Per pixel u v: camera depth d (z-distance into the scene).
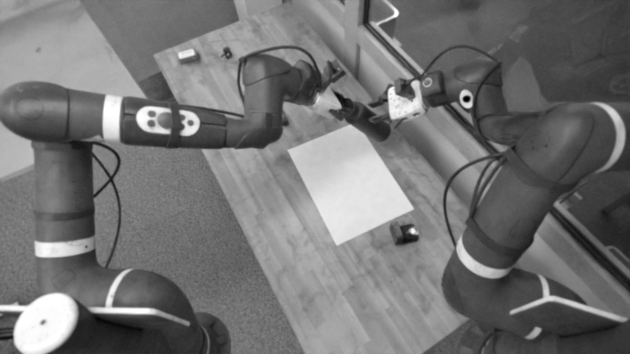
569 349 0.631
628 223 2.022
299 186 1.297
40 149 0.761
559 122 0.505
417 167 1.319
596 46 2.689
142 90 2.376
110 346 0.610
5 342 1.831
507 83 2.547
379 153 1.354
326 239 1.196
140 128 0.665
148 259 2.012
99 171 2.304
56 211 0.757
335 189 1.285
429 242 1.180
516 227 0.593
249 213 1.252
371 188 1.282
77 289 0.761
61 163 0.768
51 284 0.757
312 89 0.876
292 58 1.613
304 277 1.138
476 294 0.725
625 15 2.838
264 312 1.854
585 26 2.796
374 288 1.115
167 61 1.629
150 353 0.732
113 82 2.677
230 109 1.482
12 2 3.173
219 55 1.637
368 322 1.068
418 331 1.052
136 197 2.204
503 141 0.855
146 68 2.284
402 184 1.287
